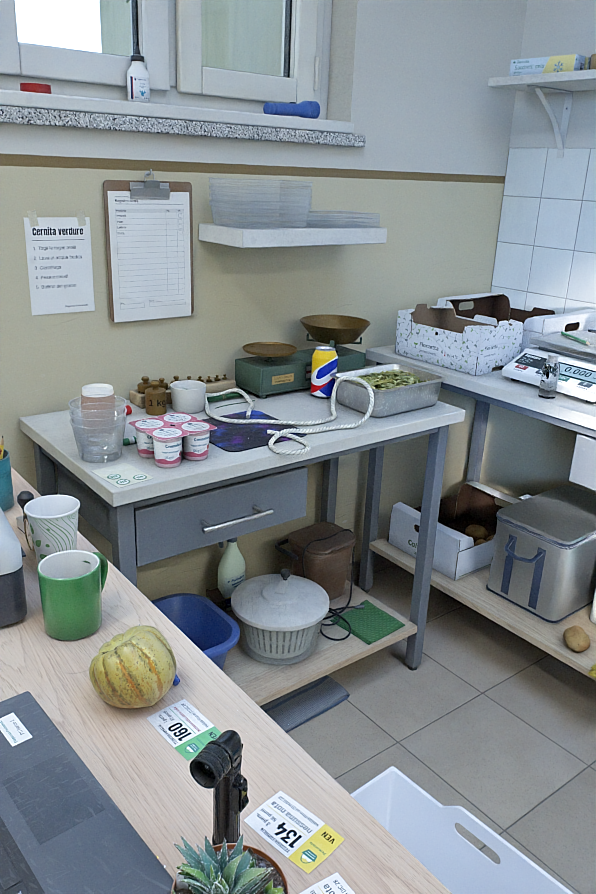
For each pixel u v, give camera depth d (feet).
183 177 5.881
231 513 5.119
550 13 7.418
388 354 7.282
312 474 7.746
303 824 2.368
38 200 5.266
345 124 6.593
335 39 6.657
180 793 2.469
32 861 2.161
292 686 6.074
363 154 6.897
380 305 7.611
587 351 6.155
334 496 7.691
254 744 2.692
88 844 2.223
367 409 5.916
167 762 2.594
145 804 2.421
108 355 5.948
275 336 6.910
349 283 7.267
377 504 8.046
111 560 6.551
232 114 5.903
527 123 7.841
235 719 2.810
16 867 2.140
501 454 8.918
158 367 6.257
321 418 5.845
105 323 5.851
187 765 2.585
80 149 5.337
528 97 7.777
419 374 6.427
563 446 8.219
